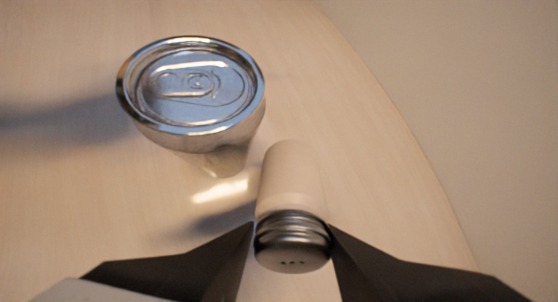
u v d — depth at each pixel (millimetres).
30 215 129
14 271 115
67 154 159
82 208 147
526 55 171
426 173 330
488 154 239
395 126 352
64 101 176
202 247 53
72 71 191
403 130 357
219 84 65
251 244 187
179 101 57
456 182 301
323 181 247
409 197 289
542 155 182
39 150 150
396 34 315
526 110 184
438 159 326
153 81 56
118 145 181
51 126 162
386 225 252
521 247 222
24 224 126
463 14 207
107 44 222
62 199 143
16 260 118
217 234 181
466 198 288
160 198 177
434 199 310
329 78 342
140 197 170
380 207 261
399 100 367
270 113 263
